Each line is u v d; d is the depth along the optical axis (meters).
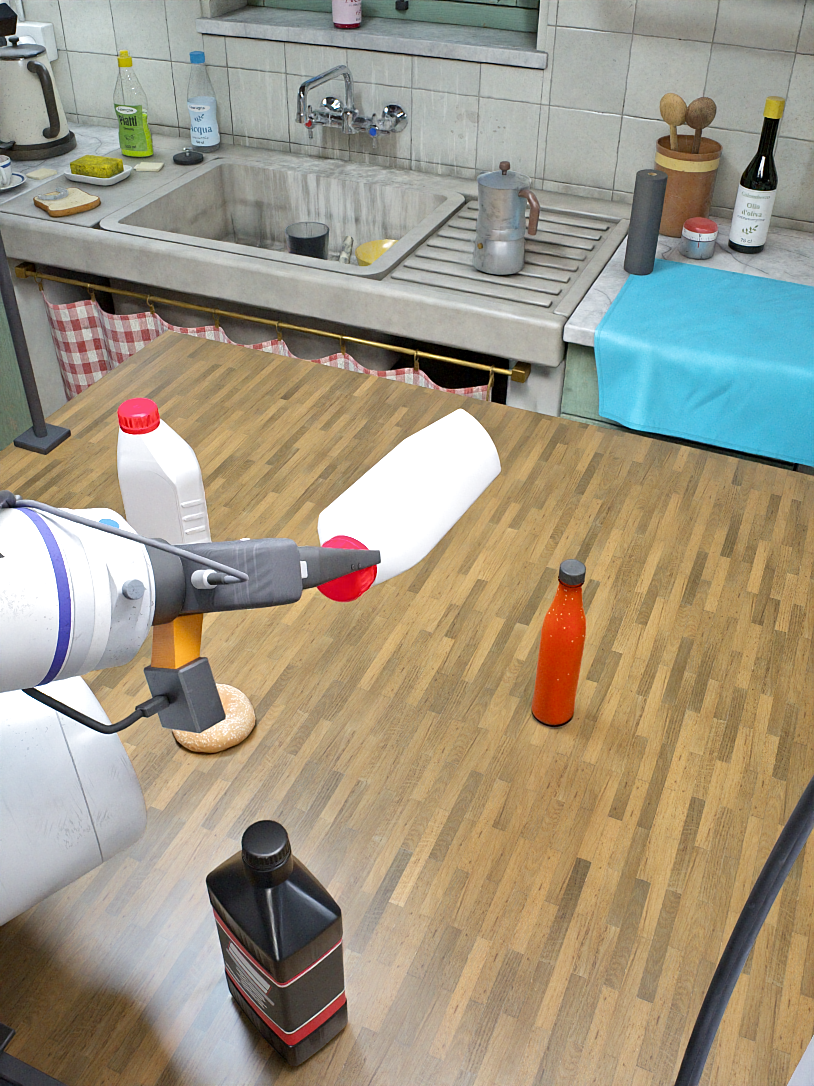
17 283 2.097
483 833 0.960
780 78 1.814
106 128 2.439
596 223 1.978
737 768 1.024
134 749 1.035
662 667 1.137
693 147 1.796
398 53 2.073
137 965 0.849
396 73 2.095
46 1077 0.734
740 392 1.541
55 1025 0.806
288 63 2.176
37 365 2.215
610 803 0.989
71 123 2.474
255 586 0.592
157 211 2.058
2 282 1.329
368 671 1.128
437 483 0.795
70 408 1.568
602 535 1.328
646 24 1.852
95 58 2.356
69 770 0.646
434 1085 0.774
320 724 1.066
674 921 0.887
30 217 1.974
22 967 0.845
